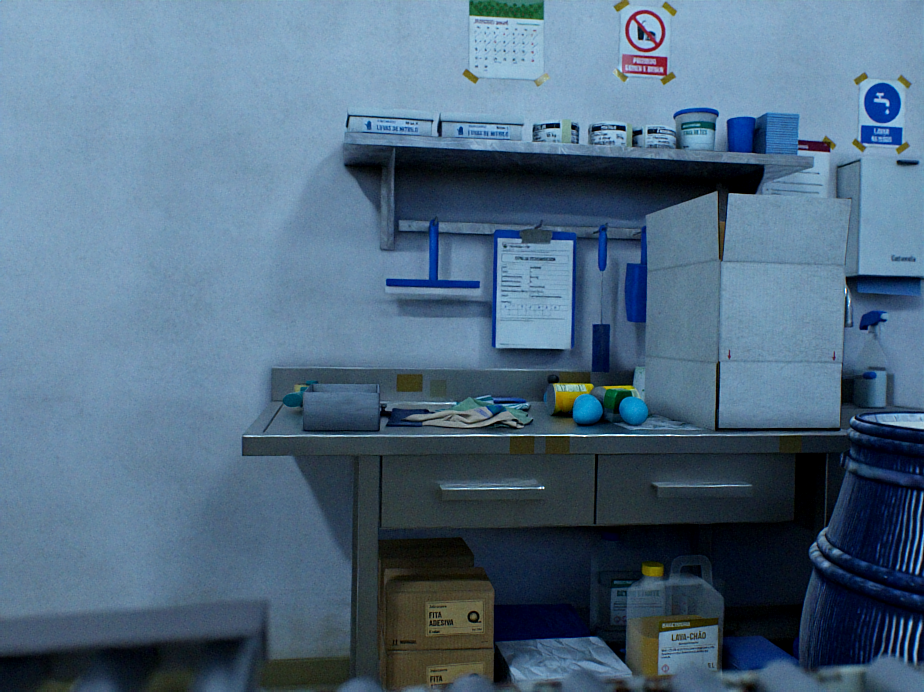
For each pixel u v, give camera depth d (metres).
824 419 1.730
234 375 2.155
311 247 2.177
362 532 1.541
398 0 2.196
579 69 2.273
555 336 2.221
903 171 2.294
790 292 1.711
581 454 1.577
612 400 1.792
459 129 1.999
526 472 1.597
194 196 2.130
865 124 2.402
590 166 2.137
